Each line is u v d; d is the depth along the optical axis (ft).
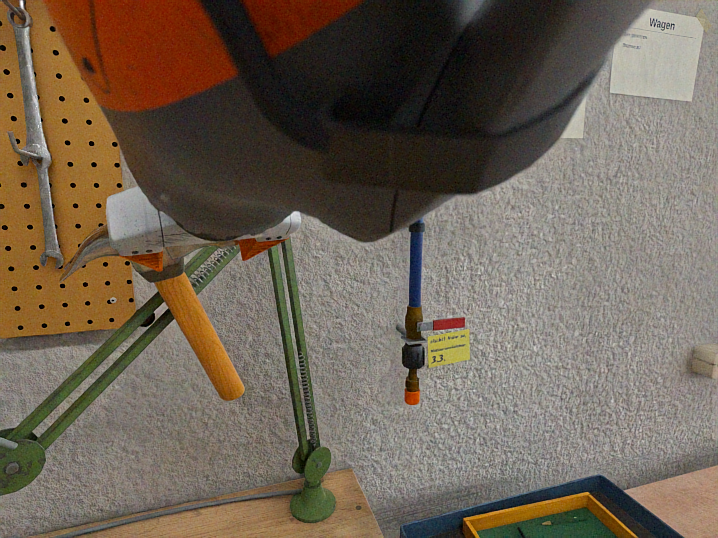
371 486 2.535
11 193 1.673
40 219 1.717
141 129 0.424
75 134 1.701
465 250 2.438
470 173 0.360
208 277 1.574
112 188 1.774
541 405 2.834
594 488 2.659
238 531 2.005
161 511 2.099
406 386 2.244
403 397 2.491
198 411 2.133
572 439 2.981
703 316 3.164
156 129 0.403
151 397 2.050
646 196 2.782
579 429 2.984
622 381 3.028
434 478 2.670
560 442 2.950
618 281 2.843
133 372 2.004
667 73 2.645
